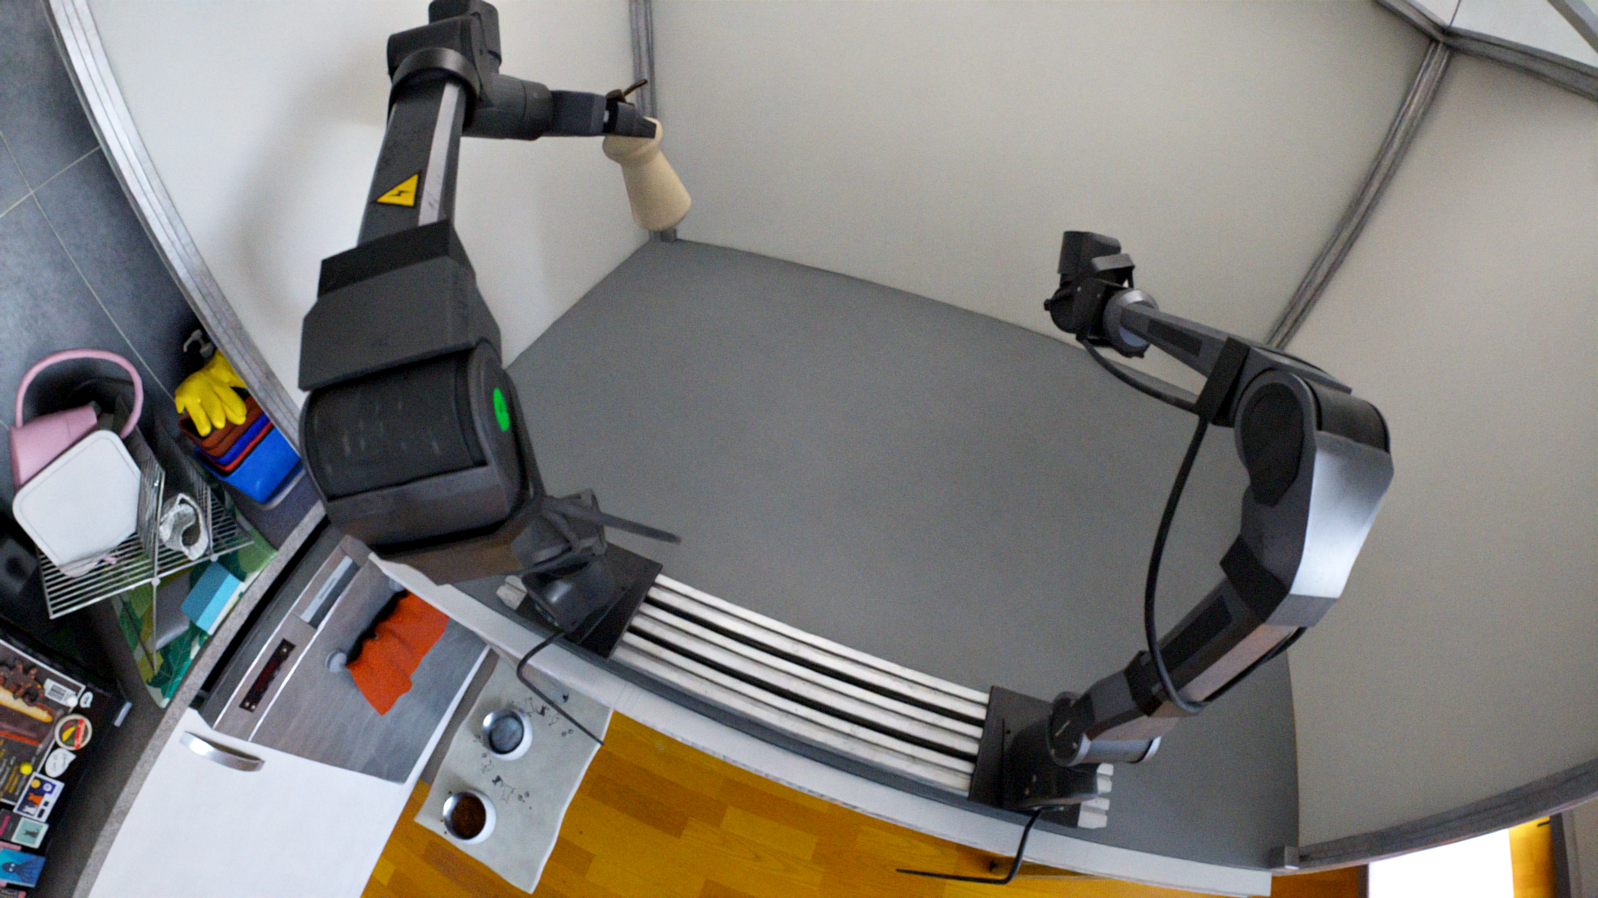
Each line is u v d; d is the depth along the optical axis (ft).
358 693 2.698
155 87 0.697
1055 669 1.807
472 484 0.618
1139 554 2.134
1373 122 1.268
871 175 2.893
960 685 1.781
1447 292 1.058
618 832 3.792
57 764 0.945
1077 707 1.146
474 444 0.599
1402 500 1.270
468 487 0.617
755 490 2.313
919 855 3.711
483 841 3.606
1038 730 1.378
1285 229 1.932
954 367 2.902
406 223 0.617
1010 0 1.849
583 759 4.153
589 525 1.405
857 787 1.570
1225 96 1.668
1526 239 0.612
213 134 0.941
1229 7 1.354
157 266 2.044
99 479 1.378
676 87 2.861
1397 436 1.346
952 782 1.478
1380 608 1.272
